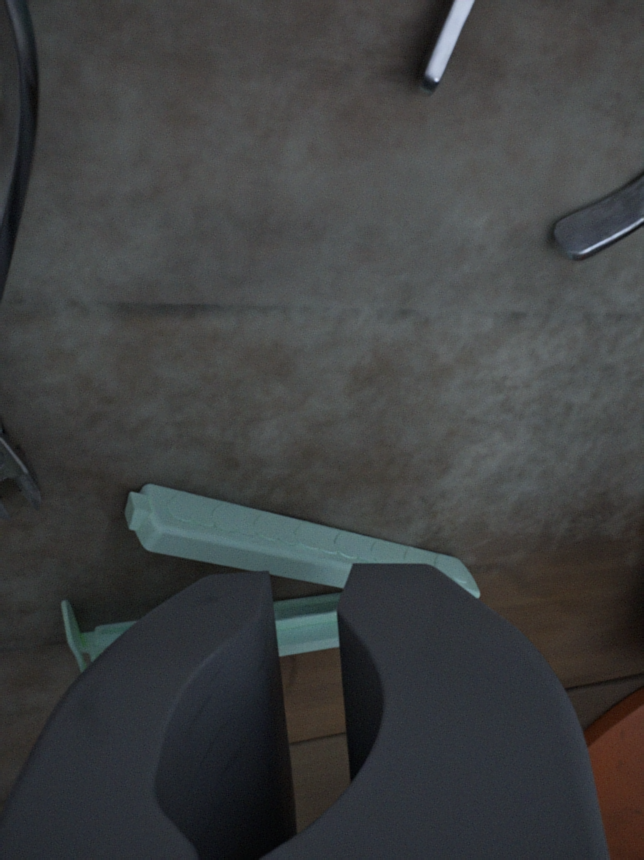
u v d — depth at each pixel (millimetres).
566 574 280
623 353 222
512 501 244
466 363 205
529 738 105
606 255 199
